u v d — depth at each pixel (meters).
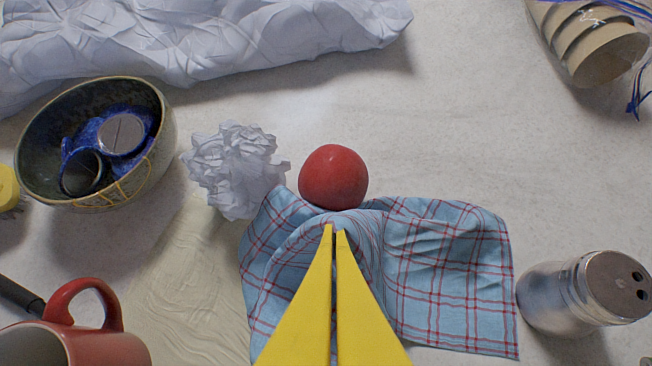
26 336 0.233
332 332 0.269
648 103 0.391
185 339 0.301
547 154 0.368
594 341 0.282
